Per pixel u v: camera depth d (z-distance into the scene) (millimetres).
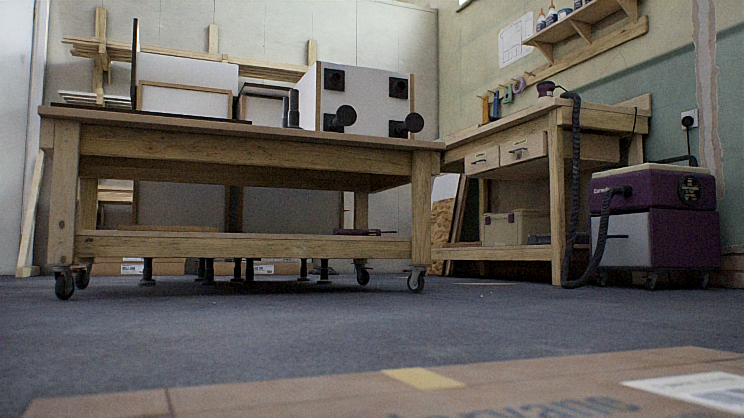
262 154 1880
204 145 1813
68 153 1632
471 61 4619
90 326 1006
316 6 4776
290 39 4667
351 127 2094
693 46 2700
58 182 1617
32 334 898
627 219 2398
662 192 2322
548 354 736
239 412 425
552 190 2737
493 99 4258
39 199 3901
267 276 3830
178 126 1721
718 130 2563
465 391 497
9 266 3668
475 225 4465
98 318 1138
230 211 2789
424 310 1357
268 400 462
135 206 2370
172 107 2469
